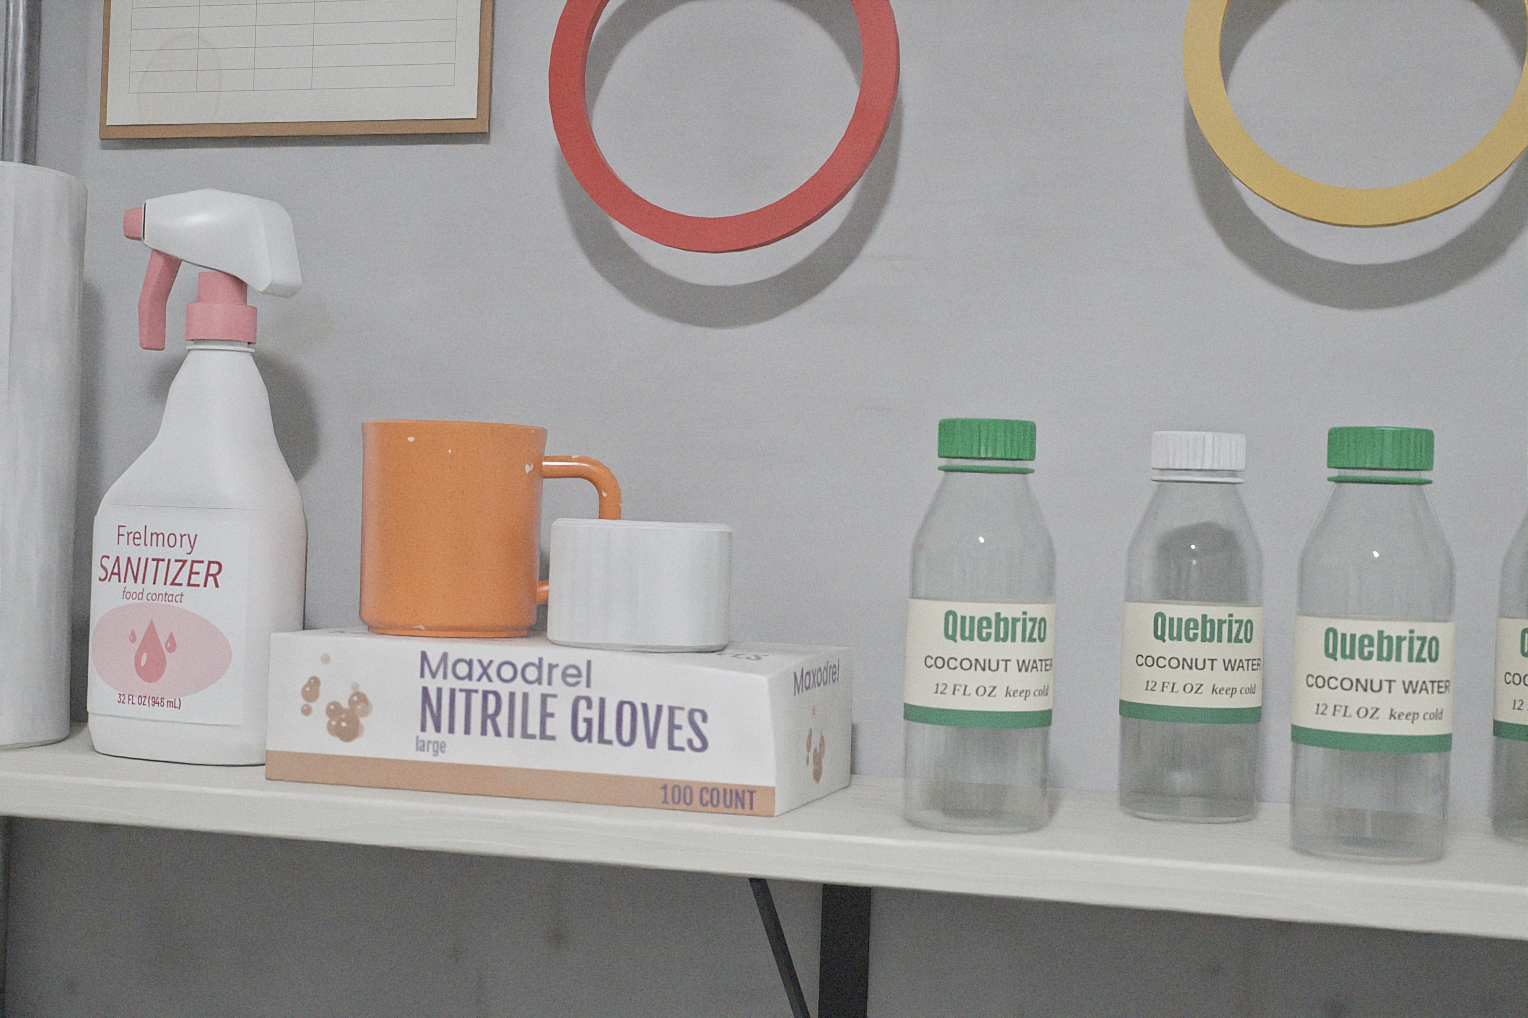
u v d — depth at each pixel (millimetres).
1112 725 1057
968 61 1081
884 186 1092
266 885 1182
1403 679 844
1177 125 1052
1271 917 831
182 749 1031
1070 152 1067
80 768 1006
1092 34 1064
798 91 1105
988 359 1076
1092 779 1060
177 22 1193
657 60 1126
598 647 947
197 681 1027
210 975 1191
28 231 1069
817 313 1101
